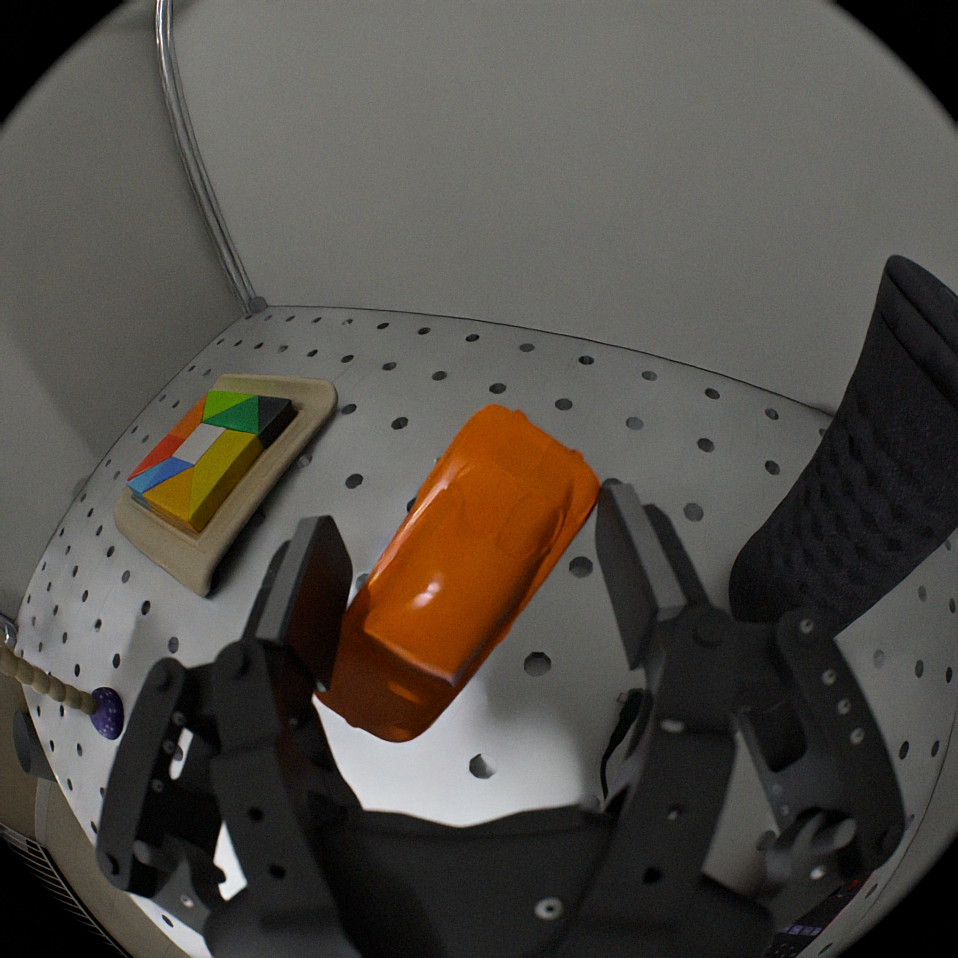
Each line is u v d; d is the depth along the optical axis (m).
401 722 0.093
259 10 0.110
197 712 0.055
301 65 0.181
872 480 0.078
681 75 0.120
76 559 0.257
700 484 0.223
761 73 0.087
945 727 0.068
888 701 0.110
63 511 0.300
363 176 0.275
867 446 0.078
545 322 0.327
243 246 0.404
